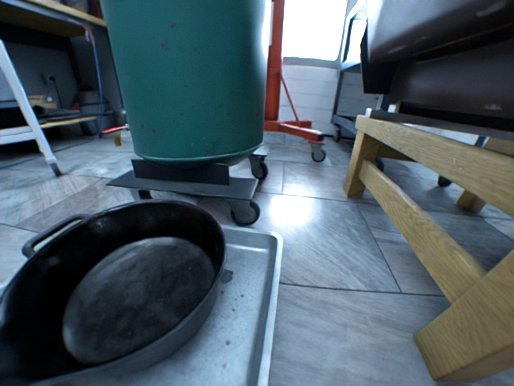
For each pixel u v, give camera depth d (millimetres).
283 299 307
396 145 345
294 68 1292
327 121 1460
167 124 336
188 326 198
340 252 405
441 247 240
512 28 175
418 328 254
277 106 1020
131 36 263
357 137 567
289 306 295
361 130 526
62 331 214
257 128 442
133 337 229
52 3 844
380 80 473
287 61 1273
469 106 244
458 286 204
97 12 1130
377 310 285
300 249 413
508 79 183
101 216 324
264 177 693
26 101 545
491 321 148
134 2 235
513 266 138
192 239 389
